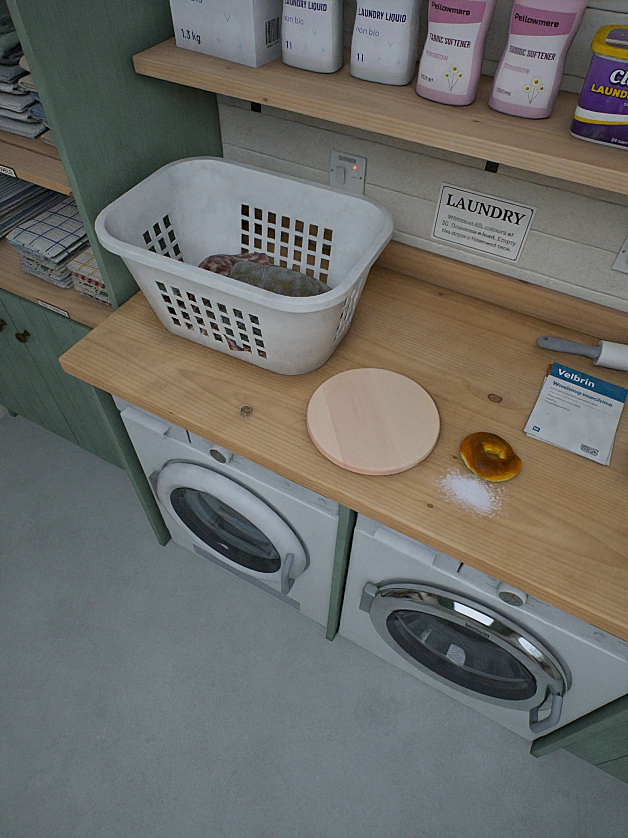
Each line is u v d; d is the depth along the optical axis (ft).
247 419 3.386
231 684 5.224
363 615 4.748
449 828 4.549
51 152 3.673
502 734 4.985
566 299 3.796
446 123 2.739
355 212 3.595
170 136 3.852
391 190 3.963
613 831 4.548
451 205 3.791
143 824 4.544
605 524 2.957
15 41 3.387
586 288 3.757
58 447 6.941
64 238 4.439
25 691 5.166
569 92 3.000
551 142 2.621
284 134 4.068
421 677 5.142
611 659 3.242
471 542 2.882
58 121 3.047
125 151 3.548
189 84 3.212
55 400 5.873
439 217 3.896
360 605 4.352
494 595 3.426
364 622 4.855
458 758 4.863
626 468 3.187
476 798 4.680
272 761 4.834
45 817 4.566
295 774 4.775
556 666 3.500
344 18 3.324
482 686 4.293
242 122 4.173
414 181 3.824
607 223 3.396
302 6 2.927
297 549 4.249
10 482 6.609
